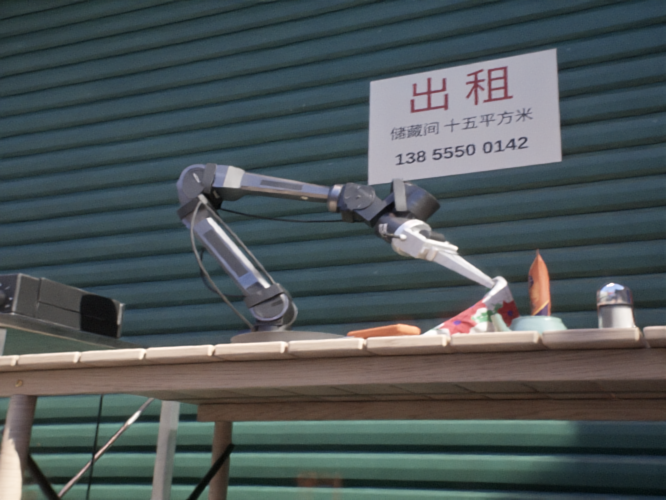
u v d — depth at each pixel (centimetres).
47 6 263.5
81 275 224.4
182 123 227.8
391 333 105.7
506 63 195.2
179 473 194.8
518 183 185.1
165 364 108.9
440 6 207.5
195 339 204.6
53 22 259.8
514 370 91.9
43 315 148.8
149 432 201.2
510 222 183.7
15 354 162.5
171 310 210.2
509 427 169.4
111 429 205.7
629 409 133.8
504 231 182.6
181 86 233.5
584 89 186.5
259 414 156.9
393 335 106.1
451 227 188.8
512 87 192.7
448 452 173.6
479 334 90.7
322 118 210.5
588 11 192.3
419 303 184.9
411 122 200.1
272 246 205.2
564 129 185.2
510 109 191.1
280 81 219.3
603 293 104.5
